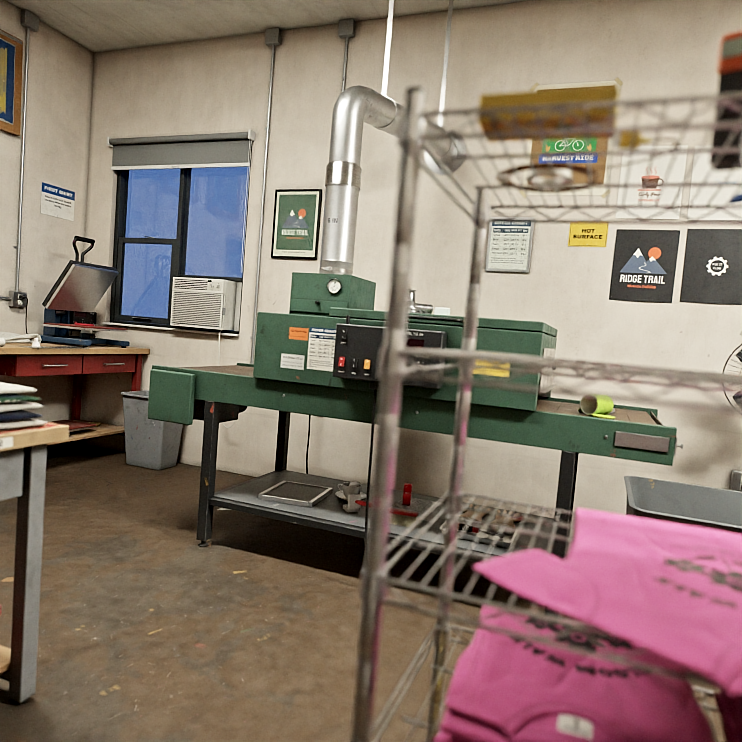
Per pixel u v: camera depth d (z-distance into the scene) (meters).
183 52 4.163
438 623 1.123
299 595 2.317
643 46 3.122
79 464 4.002
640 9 3.122
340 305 2.656
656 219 3.125
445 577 1.114
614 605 0.665
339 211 2.744
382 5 3.489
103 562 2.472
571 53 3.250
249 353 4.045
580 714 0.748
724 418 3.041
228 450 4.130
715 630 0.617
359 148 2.771
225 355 4.115
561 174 0.865
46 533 2.736
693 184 0.836
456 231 3.508
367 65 3.676
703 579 0.764
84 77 4.395
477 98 3.440
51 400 4.409
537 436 2.173
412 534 2.434
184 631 1.981
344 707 1.650
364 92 2.764
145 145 4.284
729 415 3.032
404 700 1.705
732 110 0.740
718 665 0.552
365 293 2.820
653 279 3.135
